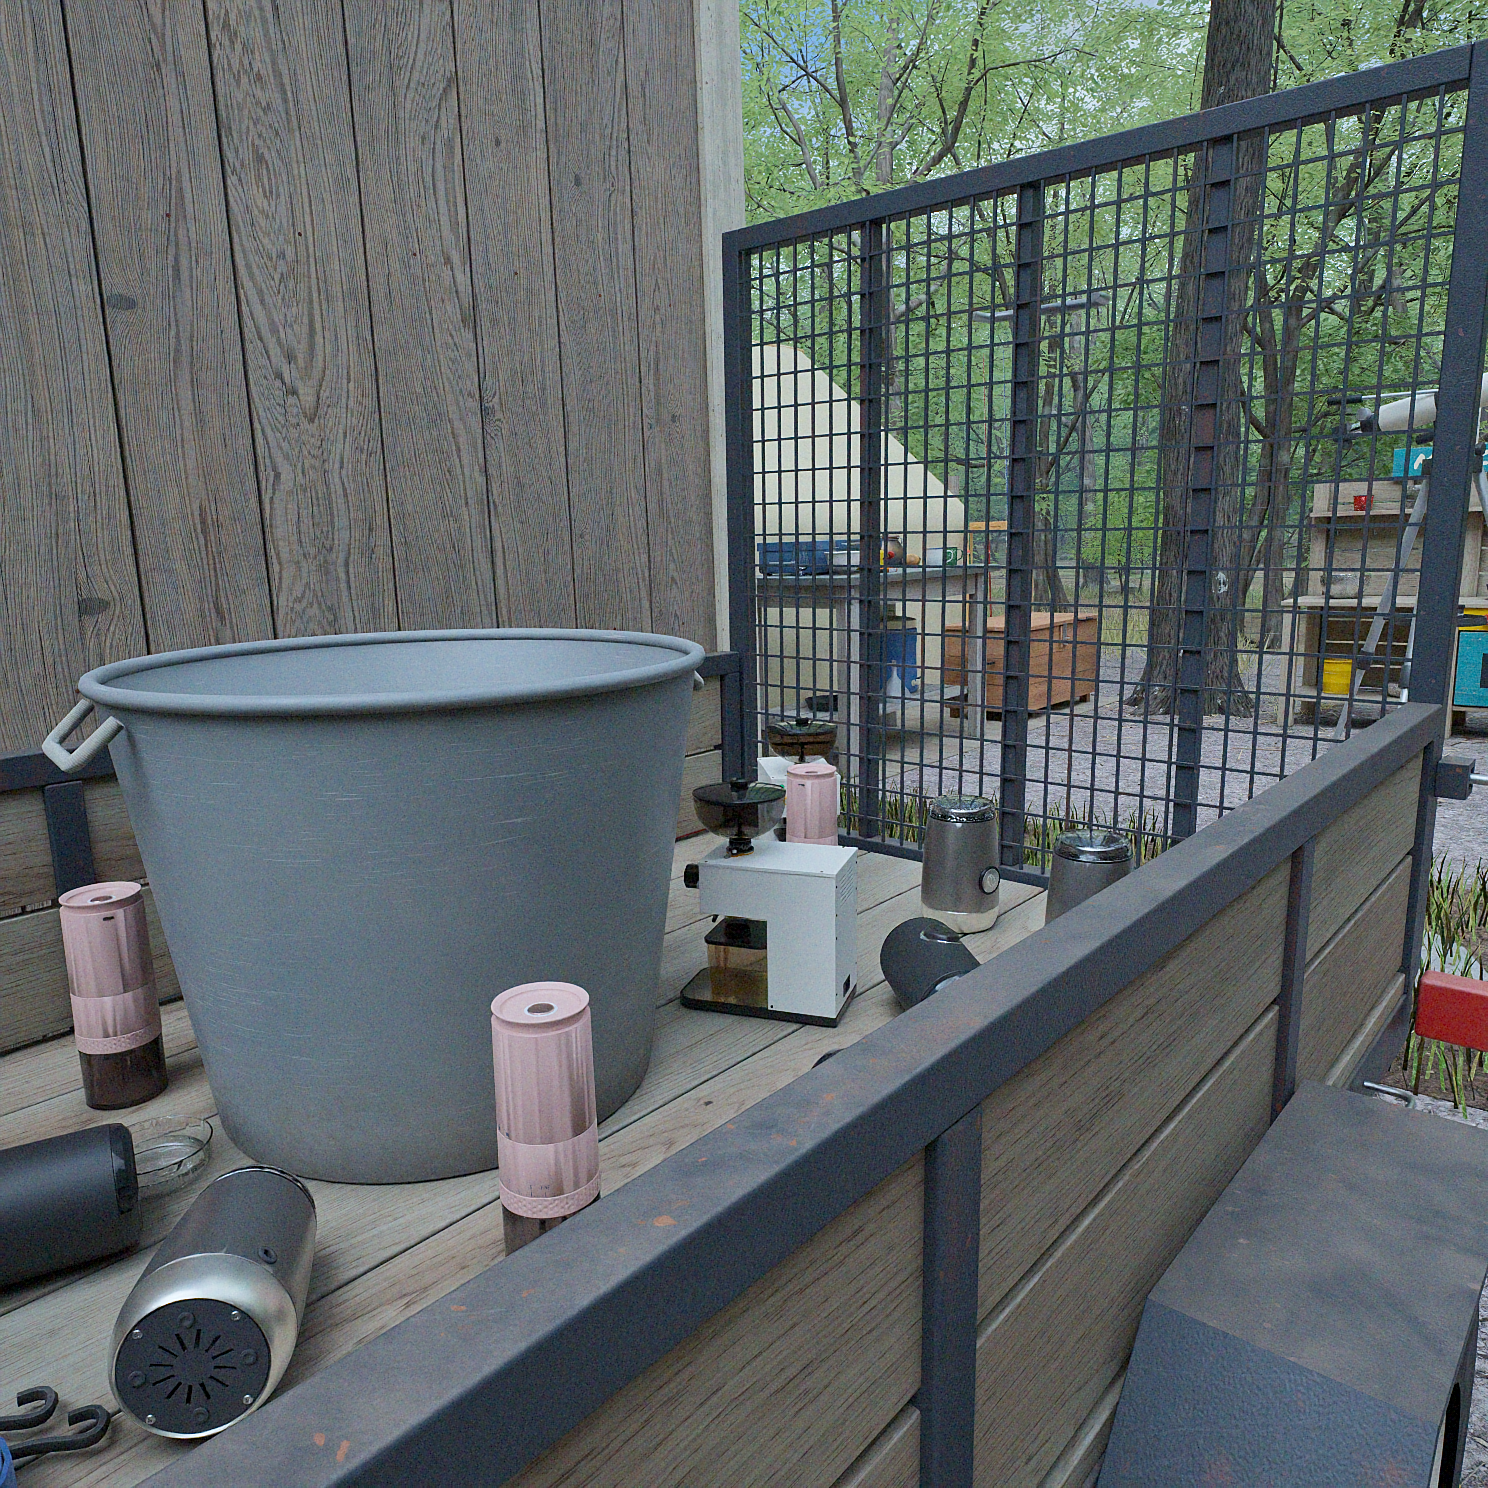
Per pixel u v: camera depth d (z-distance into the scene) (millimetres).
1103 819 3508
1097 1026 570
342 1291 756
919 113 10940
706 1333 348
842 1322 410
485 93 1754
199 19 1425
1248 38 4749
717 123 2124
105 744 796
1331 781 868
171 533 1460
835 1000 1133
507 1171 744
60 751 821
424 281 1704
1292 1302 642
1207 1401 609
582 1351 295
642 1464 332
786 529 5044
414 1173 876
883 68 10250
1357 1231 705
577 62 1883
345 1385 268
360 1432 254
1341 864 957
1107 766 4272
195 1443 631
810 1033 1130
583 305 1943
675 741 947
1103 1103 589
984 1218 493
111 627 1416
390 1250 799
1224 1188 789
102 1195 764
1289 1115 843
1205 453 1353
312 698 740
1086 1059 563
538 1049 718
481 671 1247
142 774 817
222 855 800
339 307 1604
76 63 1326
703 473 2213
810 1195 370
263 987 831
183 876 829
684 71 2069
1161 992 639
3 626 1326
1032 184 1443
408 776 771
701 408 2191
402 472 1707
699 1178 351
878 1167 402
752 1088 1021
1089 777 4097
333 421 1614
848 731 1768
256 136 1493
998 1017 464
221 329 1483
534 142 1833
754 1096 1006
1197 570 1381
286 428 1563
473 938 826
